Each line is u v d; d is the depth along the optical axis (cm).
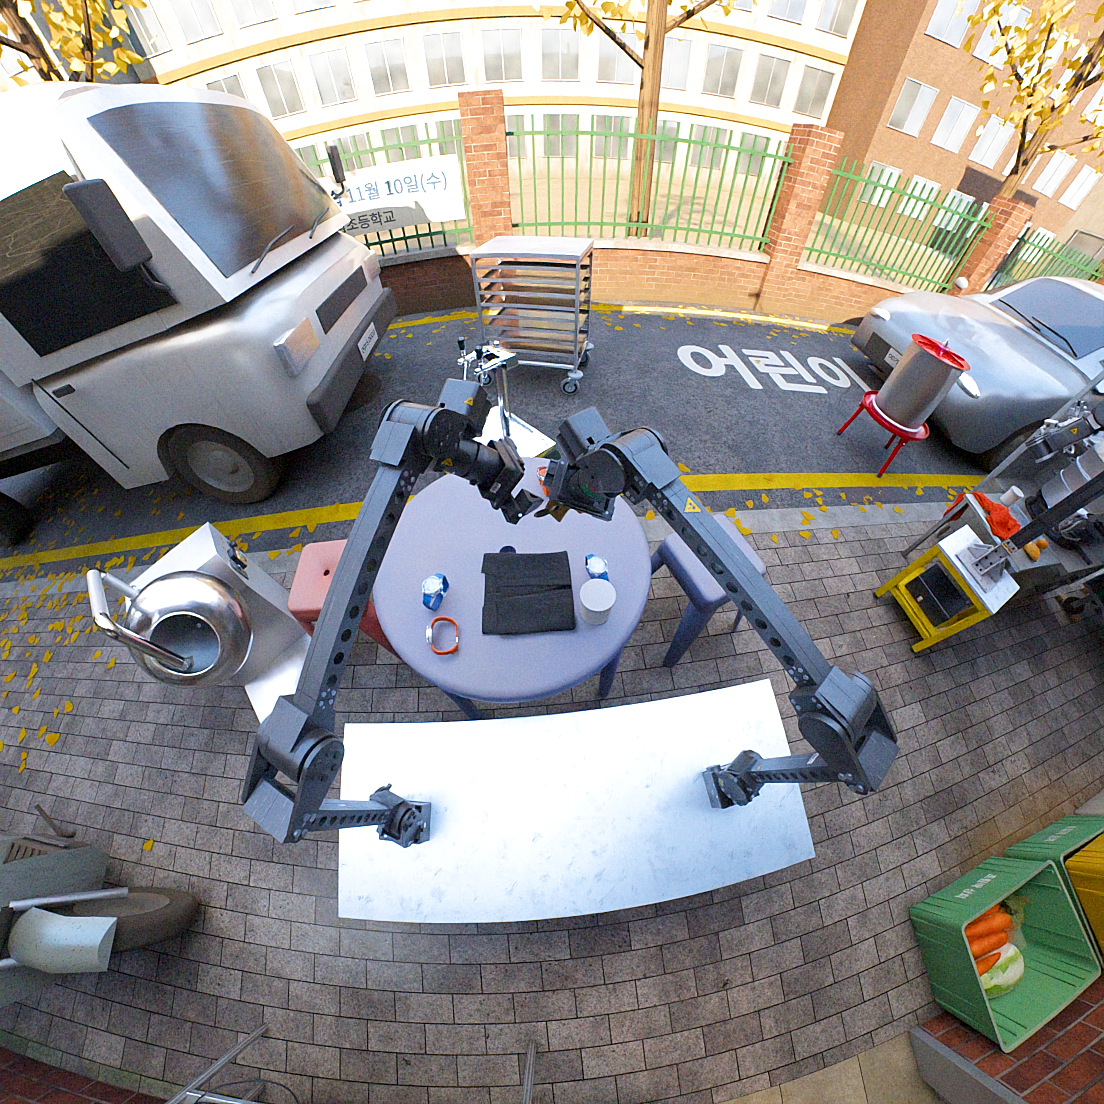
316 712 33.8
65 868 60.7
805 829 68.6
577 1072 66.8
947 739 116.7
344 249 167.1
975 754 111.4
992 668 131.8
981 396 171.0
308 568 113.3
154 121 66.0
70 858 62.9
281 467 185.2
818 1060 63.1
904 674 134.5
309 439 161.9
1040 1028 46.3
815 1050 64.9
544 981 82.7
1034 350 170.2
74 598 152.3
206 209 87.6
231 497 181.1
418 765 78.8
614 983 82.1
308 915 88.8
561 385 232.1
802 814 70.5
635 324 305.2
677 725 84.3
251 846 98.9
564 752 81.4
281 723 32.0
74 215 61.9
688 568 113.2
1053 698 119.6
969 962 60.0
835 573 164.4
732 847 68.0
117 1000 62.1
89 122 51.7
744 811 72.3
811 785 113.9
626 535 92.7
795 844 67.0
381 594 83.7
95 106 51.7
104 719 116.9
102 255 72.9
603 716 85.9
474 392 44.8
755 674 139.1
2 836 65.8
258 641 125.3
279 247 120.6
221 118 88.4
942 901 79.5
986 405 170.9
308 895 92.5
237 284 103.3
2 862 60.9
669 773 78.2
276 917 86.8
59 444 157.0
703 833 70.3
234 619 92.1
